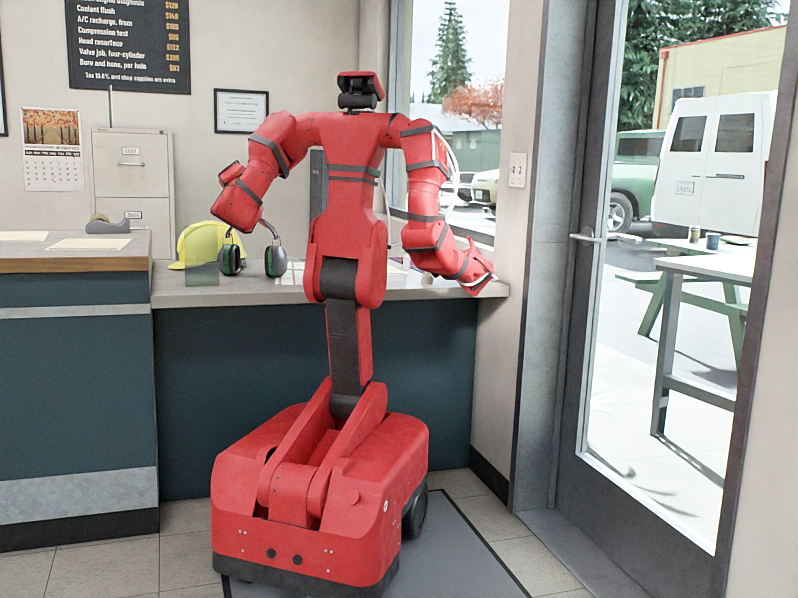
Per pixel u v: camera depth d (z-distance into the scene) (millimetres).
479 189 14731
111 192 3543
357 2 4212
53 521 2199
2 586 2007
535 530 2396
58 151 3880
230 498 1974
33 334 2064
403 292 2364
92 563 2132
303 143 2136
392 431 2224
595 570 2174
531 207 2312
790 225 1367
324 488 1896
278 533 1922
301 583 1929
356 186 2065
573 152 2297
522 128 2367
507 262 2502
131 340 2153
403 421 2310
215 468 2015
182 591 2012
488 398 2687
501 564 2189
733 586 1536
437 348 2724
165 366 2418
